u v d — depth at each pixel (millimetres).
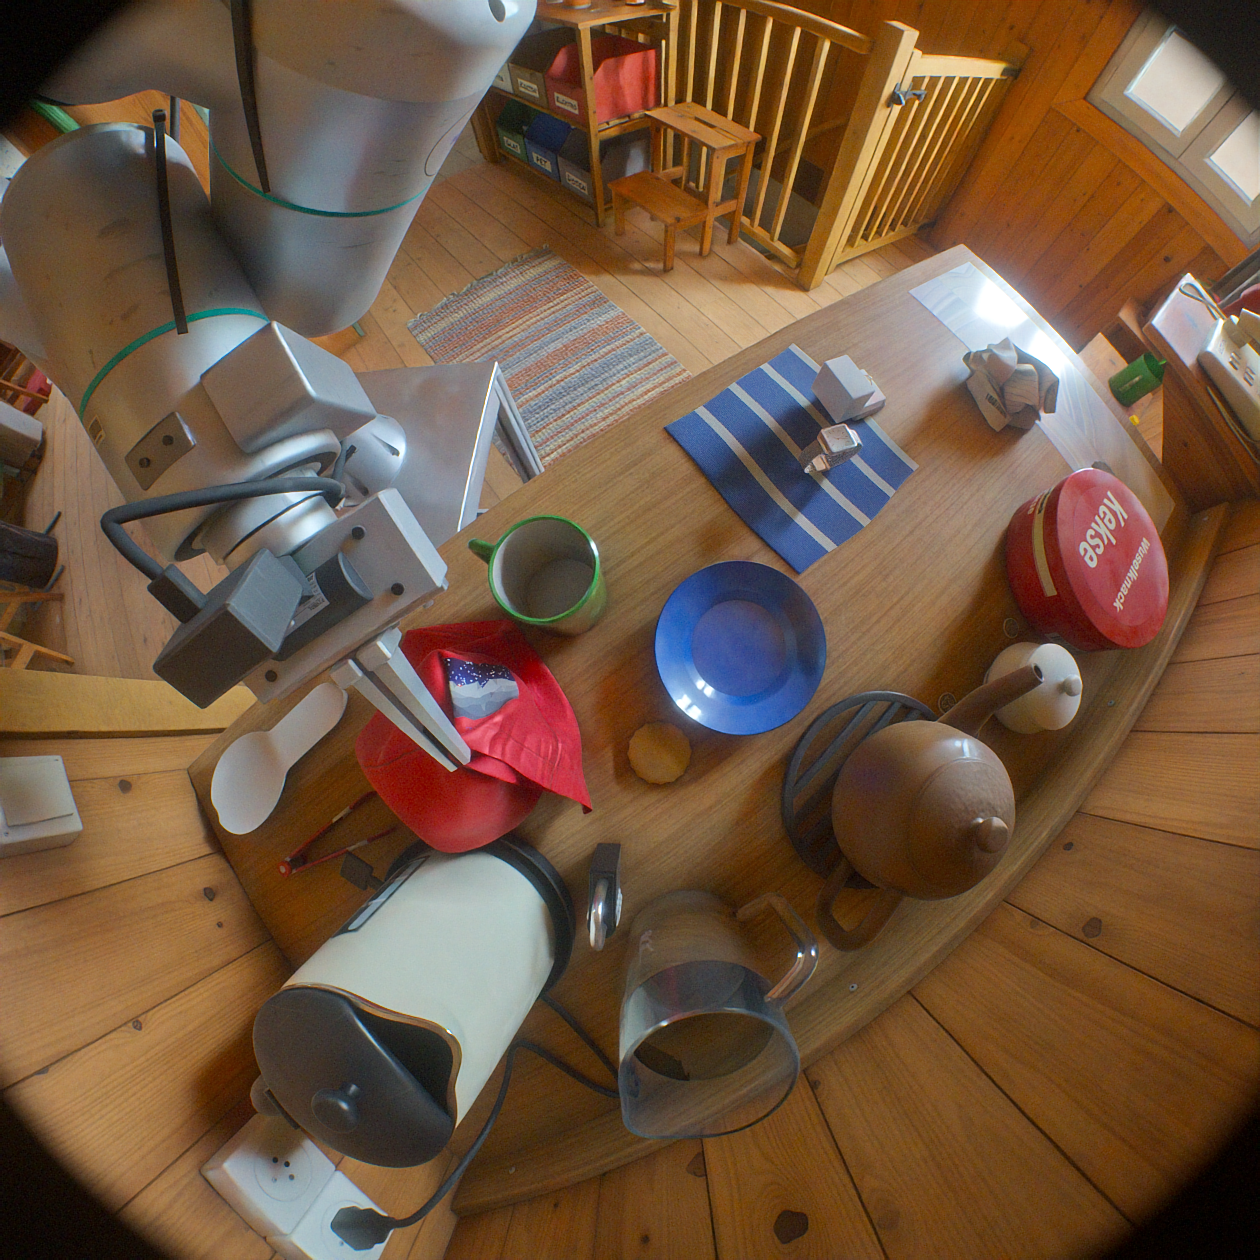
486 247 1622
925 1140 151
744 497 412
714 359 1469
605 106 1130
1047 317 1381
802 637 375
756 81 934
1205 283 704
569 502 415
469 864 303
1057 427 428
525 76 1117
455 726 269
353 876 317
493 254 1608
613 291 1542
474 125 1583
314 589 167
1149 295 938
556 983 316
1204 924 130
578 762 342
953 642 384
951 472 417
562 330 1500
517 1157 282
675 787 368
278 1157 156
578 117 1171
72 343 84
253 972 292
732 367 441
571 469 421
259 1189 125
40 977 122
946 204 1399
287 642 170
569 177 1511
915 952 292
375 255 160
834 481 414
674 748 367
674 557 404
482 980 206
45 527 1468
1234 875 132
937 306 462
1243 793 161
